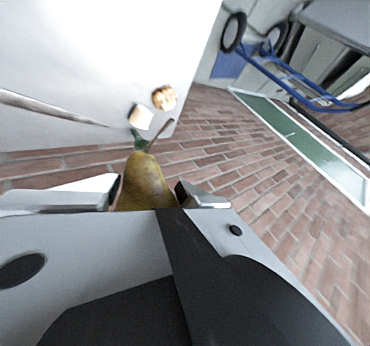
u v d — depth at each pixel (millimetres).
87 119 285
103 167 356
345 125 2026
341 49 695
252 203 494
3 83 178
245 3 658
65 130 294
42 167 302
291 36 860
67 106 243
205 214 53
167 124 71
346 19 657
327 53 759
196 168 489
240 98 1244
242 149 698
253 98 1434
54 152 333
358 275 484
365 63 658
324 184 837
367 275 506
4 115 217
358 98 1821
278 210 528
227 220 54
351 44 650
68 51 172
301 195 658
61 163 324
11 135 256
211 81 1080
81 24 154
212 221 50
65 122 274
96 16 152
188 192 83
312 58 845
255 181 579
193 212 51
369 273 515
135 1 152
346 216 708
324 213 639
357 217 748
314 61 848
